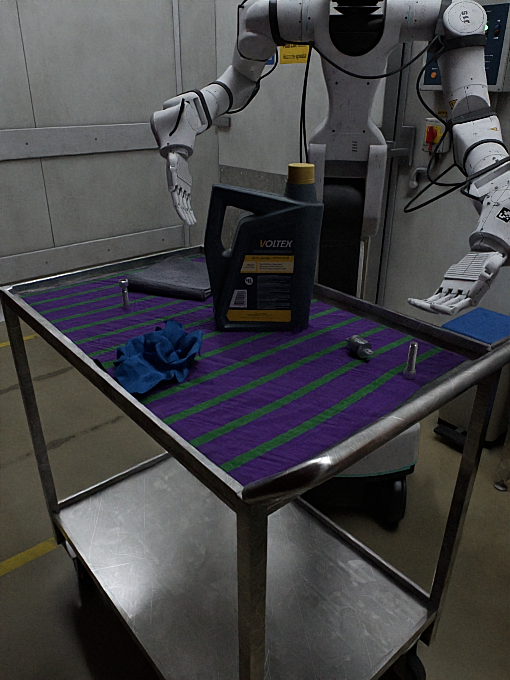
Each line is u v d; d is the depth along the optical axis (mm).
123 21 3037
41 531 1632
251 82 1463
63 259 3271
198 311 1037
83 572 1410
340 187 1356
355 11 1143
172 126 1208
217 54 2880
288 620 1100
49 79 2886
